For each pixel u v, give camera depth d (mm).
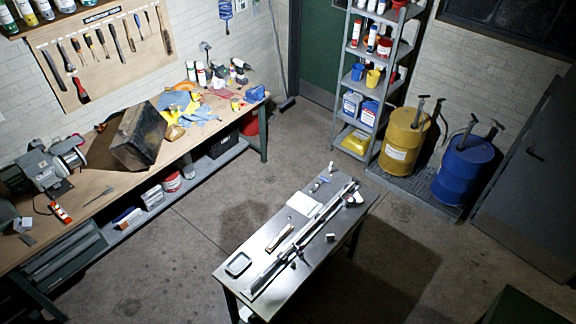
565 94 2426
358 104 3632
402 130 3436
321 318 2939
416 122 3405
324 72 4409
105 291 3058
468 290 3119
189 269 3205
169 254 3299
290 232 2435
